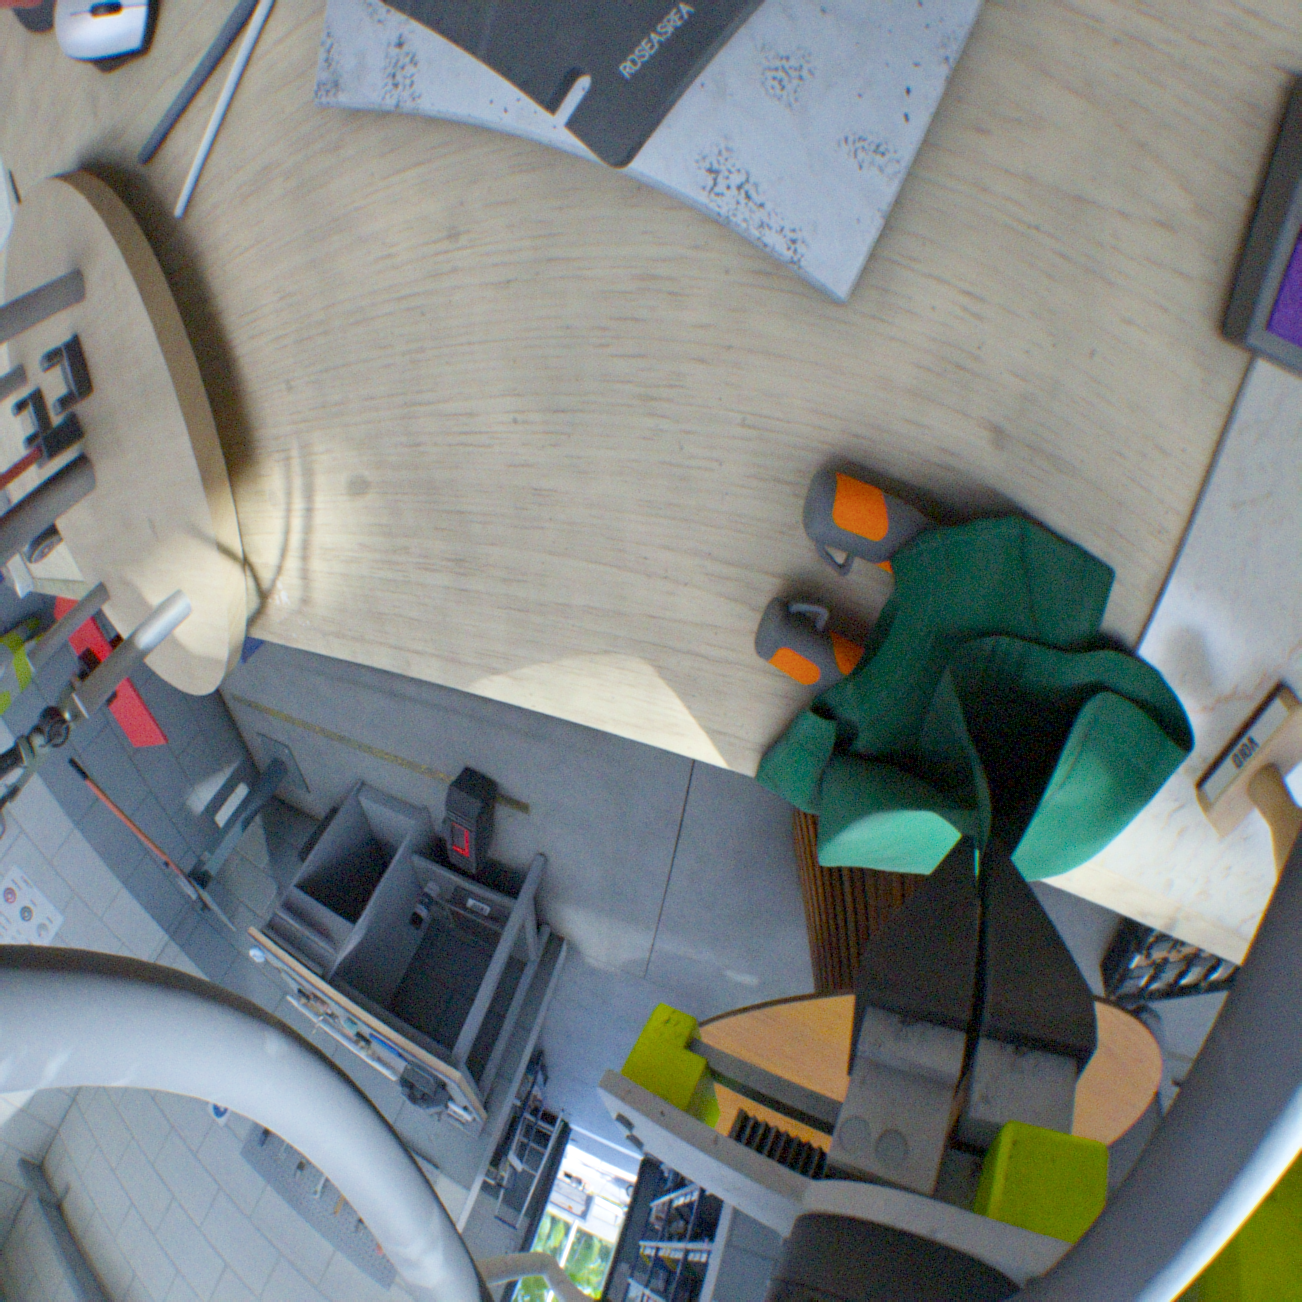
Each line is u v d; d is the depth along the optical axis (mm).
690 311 126
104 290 148
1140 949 666
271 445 234
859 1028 86
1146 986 687
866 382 111
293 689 2218
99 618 1845
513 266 138
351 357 184
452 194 127
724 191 89
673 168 91
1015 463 94
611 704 243
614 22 63
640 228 115
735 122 75
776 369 124
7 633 1342
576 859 1966
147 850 2358
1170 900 108
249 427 232
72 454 251
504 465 190
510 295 145
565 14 64
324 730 2306
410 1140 1895
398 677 1790
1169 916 111
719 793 1415
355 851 2462
